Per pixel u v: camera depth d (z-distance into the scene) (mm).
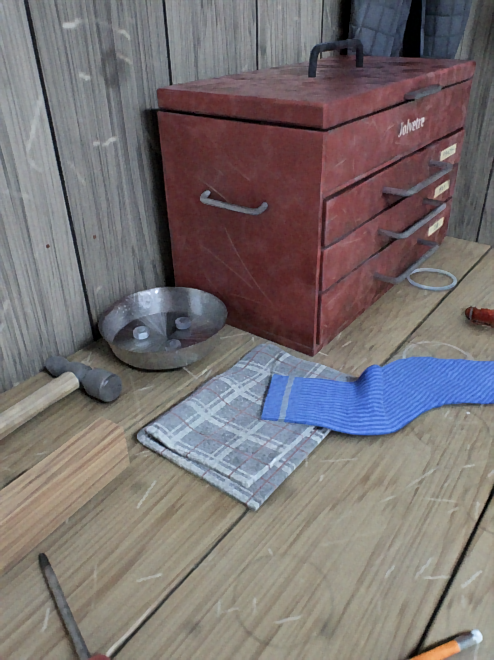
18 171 566
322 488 482
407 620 378
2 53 517
